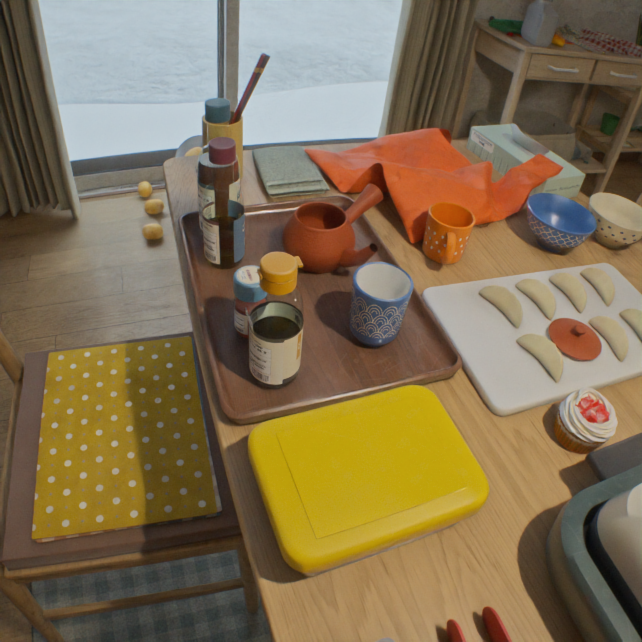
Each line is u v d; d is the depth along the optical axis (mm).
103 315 1617
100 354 912
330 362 599
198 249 726
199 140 1957
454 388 597
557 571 403
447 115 2325
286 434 457
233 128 804
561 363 594
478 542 461
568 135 2285
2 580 656
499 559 449
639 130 2781
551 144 2252
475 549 455
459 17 1994
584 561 385
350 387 575
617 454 482
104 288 1709
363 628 397
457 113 2371
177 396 866
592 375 613
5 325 1538
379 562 440
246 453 509
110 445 781
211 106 614
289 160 913
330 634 391
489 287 692
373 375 591
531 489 506
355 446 455
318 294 681
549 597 424
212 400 552
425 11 1912
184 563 1086
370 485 428
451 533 466
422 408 493
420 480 435
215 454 802
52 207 1996
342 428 467
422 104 2257
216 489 754
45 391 839
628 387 622
